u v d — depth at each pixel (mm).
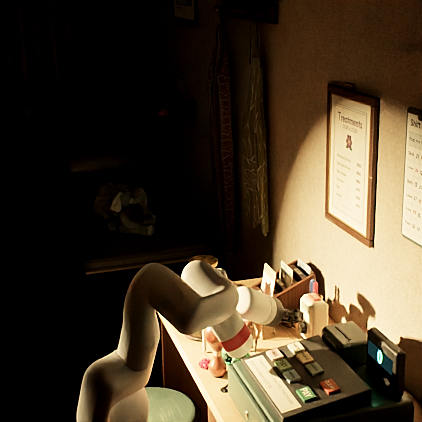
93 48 7138
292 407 1755
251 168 2887
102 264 3466
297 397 1790
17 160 5232
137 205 3792
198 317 1573
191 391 2830
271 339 2351
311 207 2567
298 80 2570
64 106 8004
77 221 3992
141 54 5062
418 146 1879
